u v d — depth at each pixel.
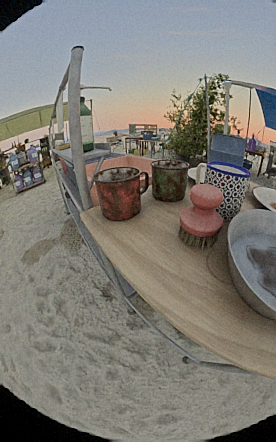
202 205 0.165
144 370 0.370
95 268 0.985
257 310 0.090
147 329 0.611
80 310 0.656
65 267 0.942
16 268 0.770
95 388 0.200
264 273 0.137
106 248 0.188
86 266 0.989
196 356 0.439
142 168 0.799
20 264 0.826
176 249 0.191
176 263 0.170
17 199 2.063
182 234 0.205
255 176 3.474
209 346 0.077
